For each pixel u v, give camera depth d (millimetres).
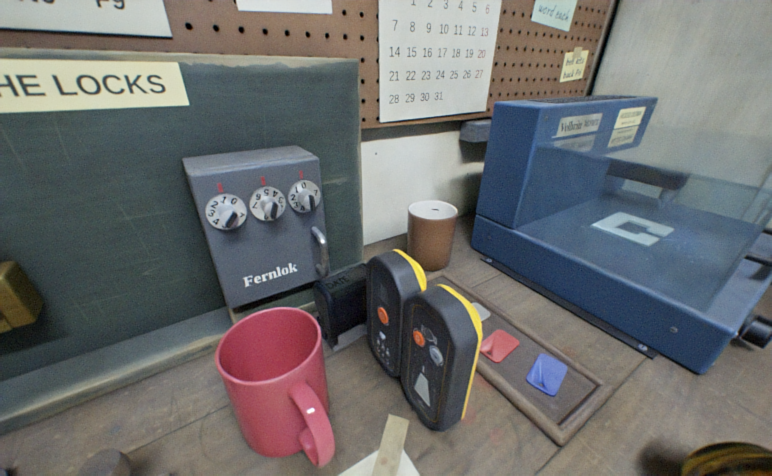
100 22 280
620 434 288
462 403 260
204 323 379
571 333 397
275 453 261
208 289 385
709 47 597
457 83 531
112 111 271
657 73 668
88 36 282
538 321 416
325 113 375
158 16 299
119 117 275
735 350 377
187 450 271
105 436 280
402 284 267
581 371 336
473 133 580
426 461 266
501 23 534
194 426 289
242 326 272
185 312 381
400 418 297
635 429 292
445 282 479
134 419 294
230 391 229
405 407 308
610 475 258
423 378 272
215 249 302
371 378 336
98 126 270
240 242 313
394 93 473
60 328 316
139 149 292
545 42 613
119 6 283
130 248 321
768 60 545
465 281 492
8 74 232
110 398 312
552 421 286
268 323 289
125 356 335
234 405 239
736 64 576
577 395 315
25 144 251
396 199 593
